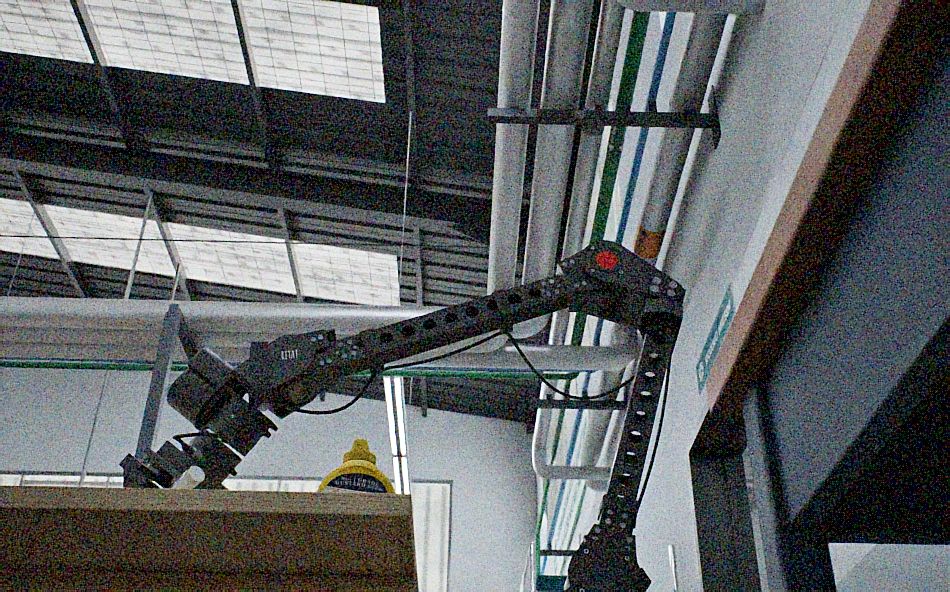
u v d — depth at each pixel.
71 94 9.100
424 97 8.371
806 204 0.664
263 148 9.242
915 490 0.809
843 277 0.677
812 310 0.736
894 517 0.796
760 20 3.266
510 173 4.149
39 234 11.061
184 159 9.315
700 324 3.995
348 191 9.203
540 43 7.697
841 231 0.684
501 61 3.697
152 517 0.927
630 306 1.316
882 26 0.548
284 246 10.483
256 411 1.145
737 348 0.822
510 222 4.423
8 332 4.923
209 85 8.670
